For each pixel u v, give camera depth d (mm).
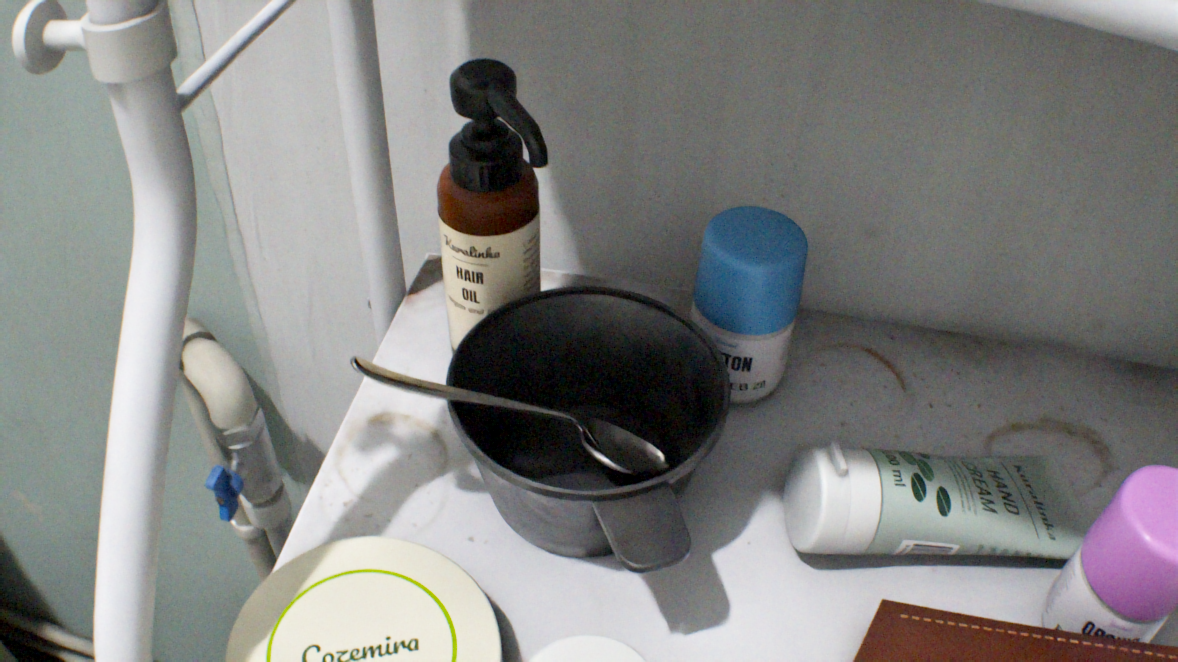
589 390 405
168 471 716
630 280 498
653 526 303
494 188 357
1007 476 372
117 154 501
